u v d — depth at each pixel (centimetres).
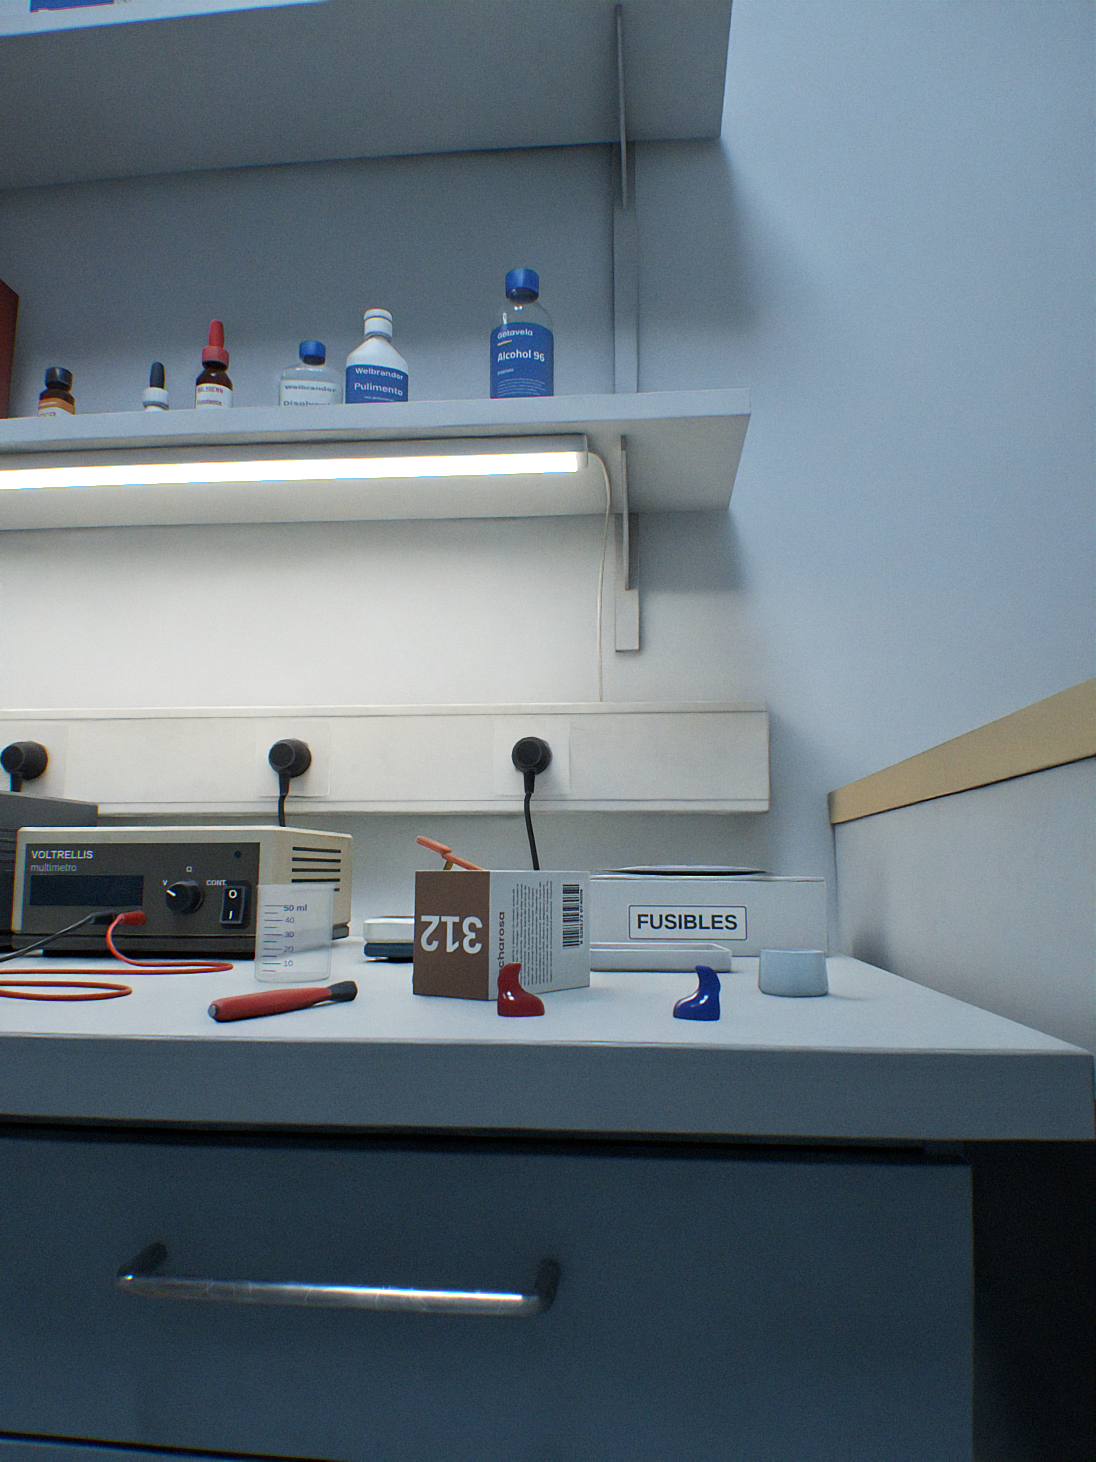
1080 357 106.6
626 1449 41.5
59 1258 44.5
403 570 110.5
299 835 82.5
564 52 99.7
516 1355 42.3
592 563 108.7
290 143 112.8
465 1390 42.3
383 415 87.7
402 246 114.9
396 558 110.7
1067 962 46.7
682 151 113.3
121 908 78.6
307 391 100.1
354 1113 40.1
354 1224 43.5
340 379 102.6
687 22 95.7
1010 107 110.5
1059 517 104.8
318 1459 42.5
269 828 77.9
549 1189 43.0
